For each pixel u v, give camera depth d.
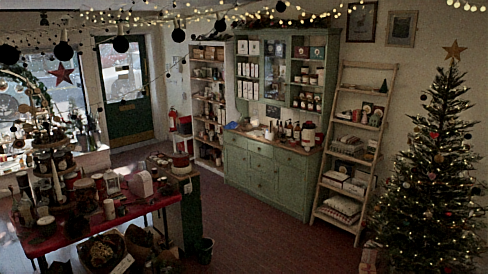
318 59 3.377
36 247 2.214
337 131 3.676
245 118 4.528
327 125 3.583
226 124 4.559
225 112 4.609
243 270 3.036
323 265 3.075
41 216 2.421
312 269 3.028
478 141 2.677
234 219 3.846
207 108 4.970
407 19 2.859
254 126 4.361
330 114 3.573
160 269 2.427
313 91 3.762
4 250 3.352
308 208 3.698
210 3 4.343
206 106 5.205
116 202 2.588
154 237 3.245
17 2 3.308
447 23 2.648
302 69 3.685
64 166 2.513
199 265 3.111
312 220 3.696
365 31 3.165
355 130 3.506
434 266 2.316
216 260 3.174
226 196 4.371
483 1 2.435
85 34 5.172
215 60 4.506
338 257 3.176
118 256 2.199
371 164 3.157
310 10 3.574
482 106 2.600
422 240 2.615
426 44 2.803
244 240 3.464
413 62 2.916
